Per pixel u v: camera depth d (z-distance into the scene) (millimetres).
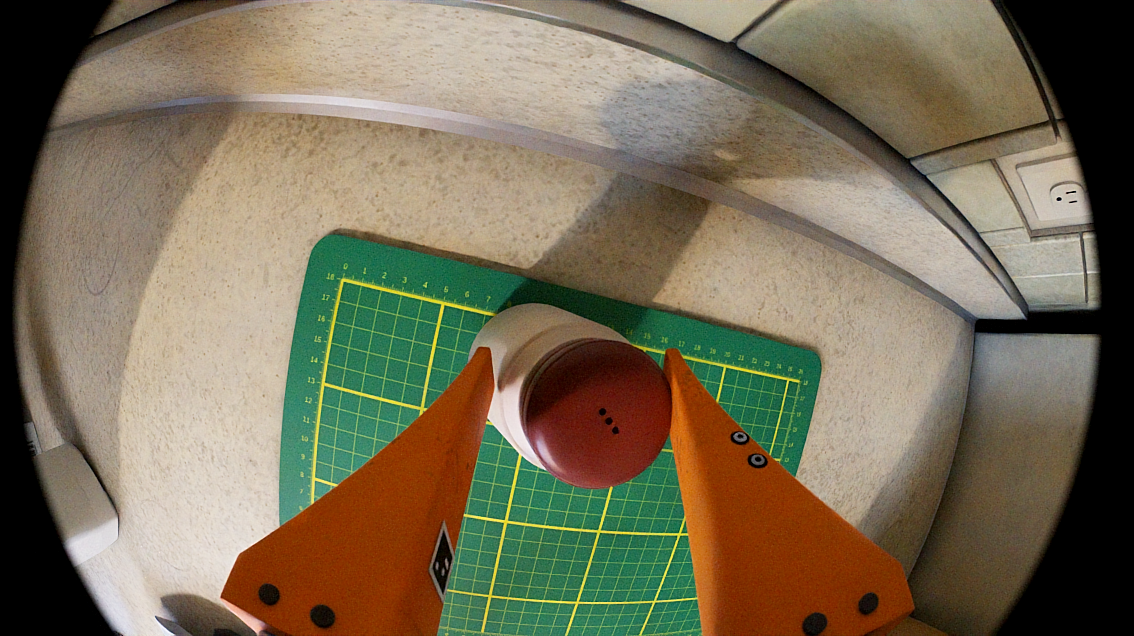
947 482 324
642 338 225
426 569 64
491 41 137
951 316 305
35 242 114
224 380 182
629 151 217
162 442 168
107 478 147
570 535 217
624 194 227
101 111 128
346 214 198
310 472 189
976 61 59
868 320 268
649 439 109
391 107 198
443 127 207
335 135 196
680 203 234
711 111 158
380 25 126
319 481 190
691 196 236
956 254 196
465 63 154
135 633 124
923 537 311
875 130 140
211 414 179
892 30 78
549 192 219
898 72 97
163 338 171
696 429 91
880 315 272
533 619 213
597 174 224
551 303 216
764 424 242
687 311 234
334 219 197
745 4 101
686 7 112
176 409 173
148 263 168
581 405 105
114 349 158
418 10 118
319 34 128
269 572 52
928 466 300
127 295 163
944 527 298
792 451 248
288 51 138
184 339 176
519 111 193
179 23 84
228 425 182
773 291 247
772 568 55
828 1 83
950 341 305
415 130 205
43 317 123
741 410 238
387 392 199
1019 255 154
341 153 197
